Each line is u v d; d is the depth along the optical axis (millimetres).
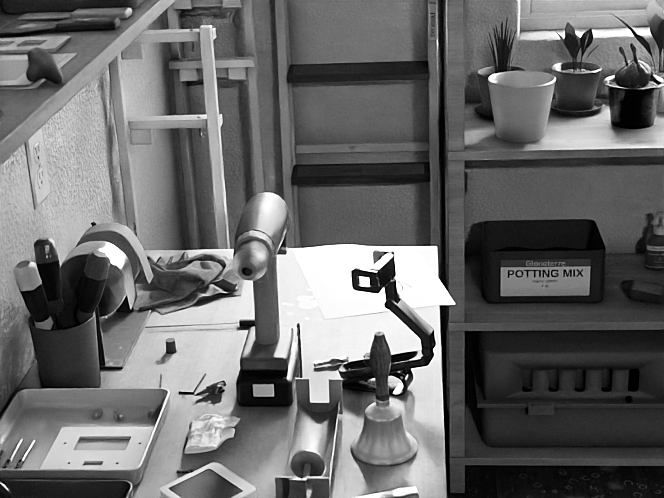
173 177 2691
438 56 2788
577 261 2633
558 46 2756
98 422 1536
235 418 1496
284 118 2741
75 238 1931
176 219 2717
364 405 1549
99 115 2084
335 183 2751
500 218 2928
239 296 1896
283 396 1545
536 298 2675
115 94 2109
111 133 2163
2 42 1391
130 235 1744
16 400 1561
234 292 1907
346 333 1752
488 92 2650
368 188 2927
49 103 1132
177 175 2735
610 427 2722
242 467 1424
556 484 2790
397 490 1328
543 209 2909
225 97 2869
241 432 1501
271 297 1560
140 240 2227
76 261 1649
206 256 1964
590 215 2905
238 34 2808
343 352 1695
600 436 2733
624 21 2810
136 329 1791
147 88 2450
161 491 1349
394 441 1417
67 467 1429
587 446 2746
